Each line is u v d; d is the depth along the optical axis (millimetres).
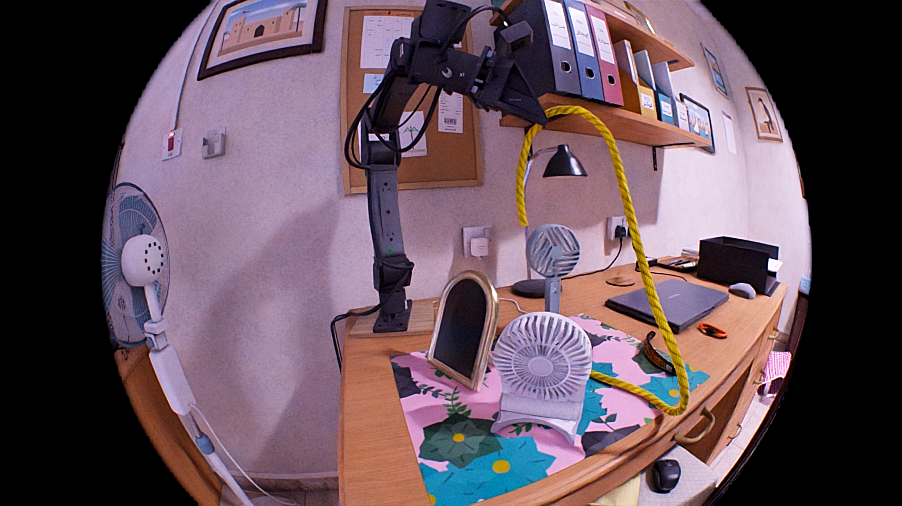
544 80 621
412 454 295
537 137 910
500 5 717
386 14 685
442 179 830
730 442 707
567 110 350
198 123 584
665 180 1142
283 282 750
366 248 809
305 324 787
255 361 752
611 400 350
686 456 448
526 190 928
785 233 1188
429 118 432
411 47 380
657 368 399
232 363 727
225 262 686
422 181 814
